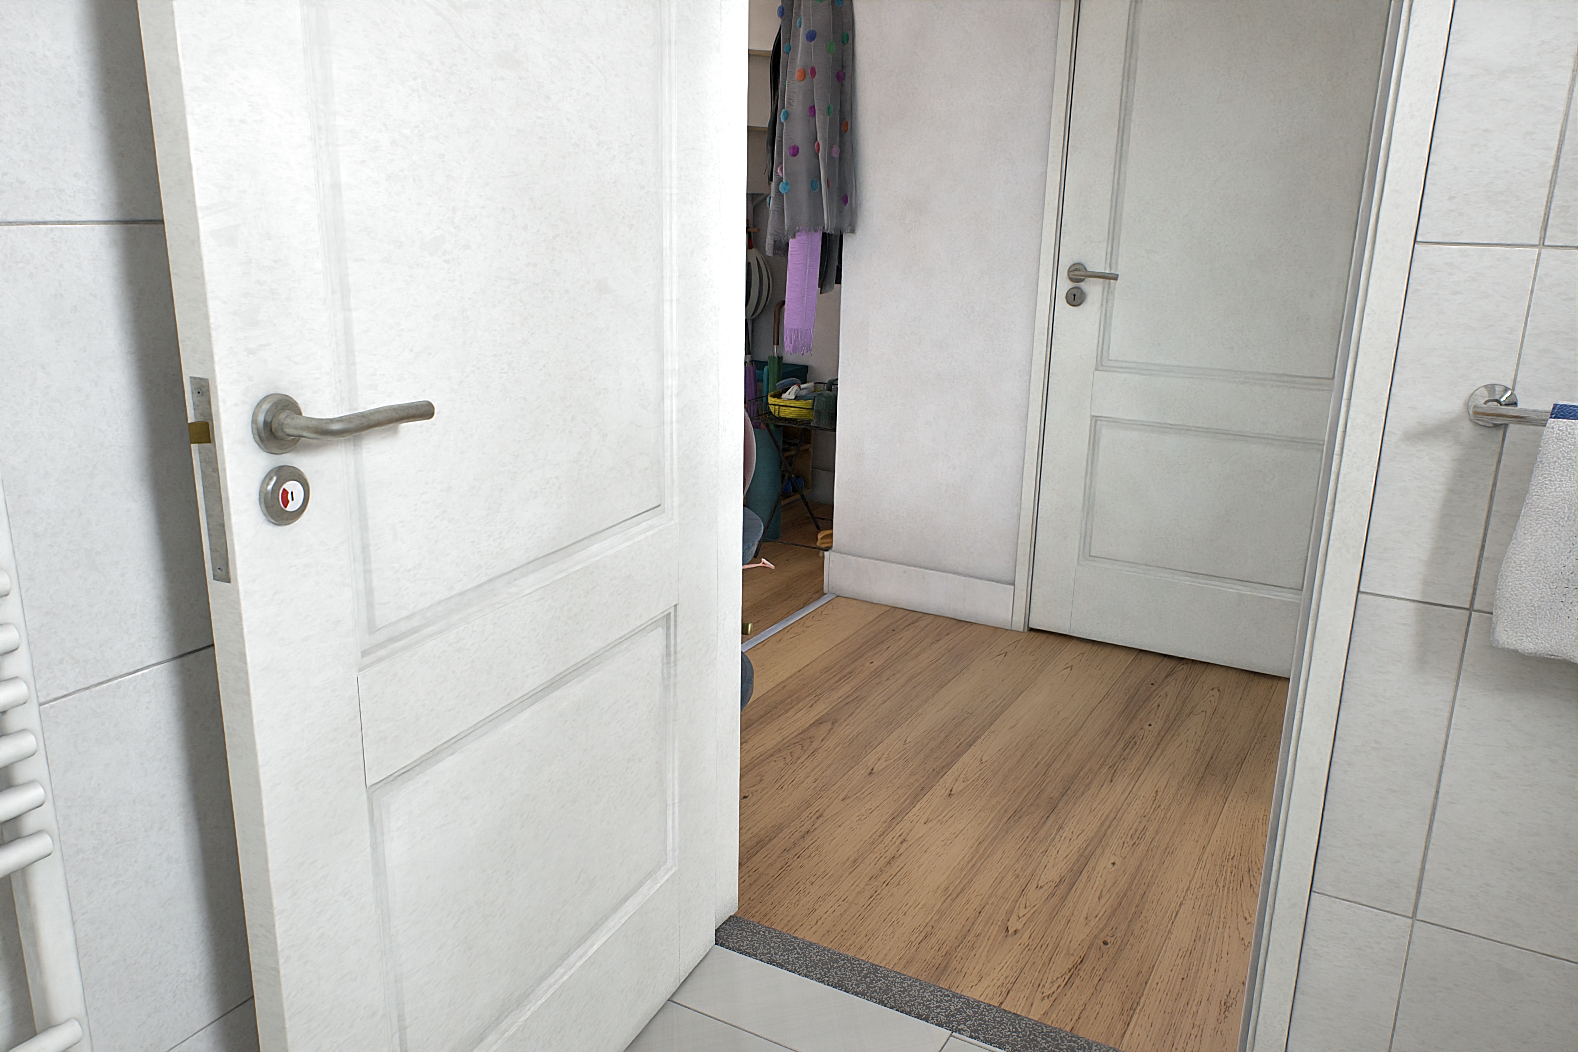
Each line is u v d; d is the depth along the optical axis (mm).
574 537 1503
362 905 1228
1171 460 3283
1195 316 3167
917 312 3544
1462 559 1377
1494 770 1413
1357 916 1529
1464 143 1285
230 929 1264
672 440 1698
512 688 1416
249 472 1025
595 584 1554
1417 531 1393
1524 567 1269
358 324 1123
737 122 1789
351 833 1199
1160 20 3045
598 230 1459
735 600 2002
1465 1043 1502
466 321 1259
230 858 1250
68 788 1086
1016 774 2720
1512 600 1282
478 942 1427
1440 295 1328
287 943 1139
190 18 919
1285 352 3082
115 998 1160
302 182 1036
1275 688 3234
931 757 2791
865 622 3650
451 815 1347
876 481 3738
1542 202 1265
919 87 3386
